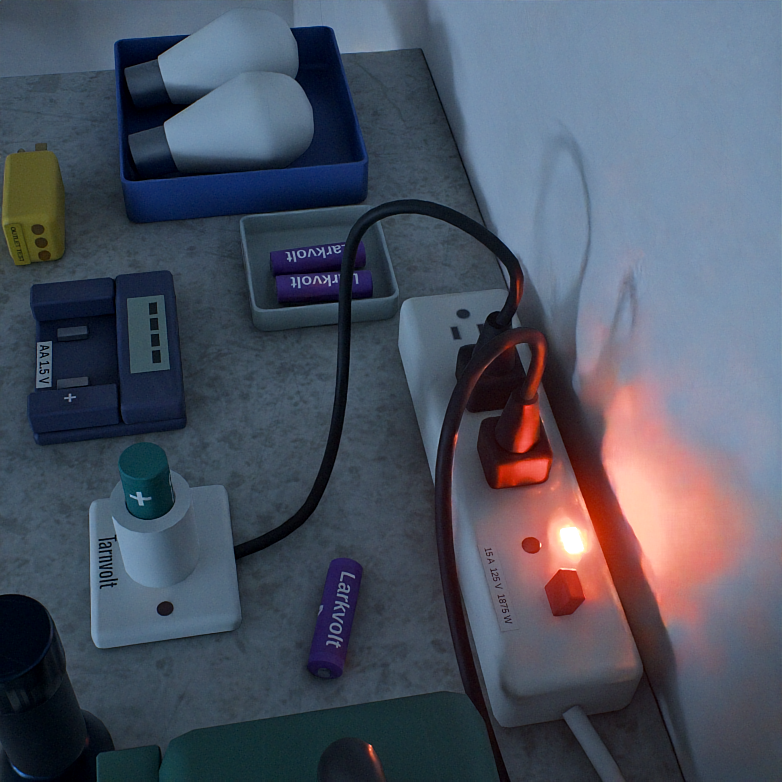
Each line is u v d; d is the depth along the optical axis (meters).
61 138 0.682
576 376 0.515
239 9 0.674
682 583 0.419
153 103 0.685
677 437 0.409
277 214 0.621
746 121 0.332
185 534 0.454
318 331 0.586
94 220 0.635
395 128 0.701
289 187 0.633
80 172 0.662
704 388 0.381
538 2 0.509
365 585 0.488
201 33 0.672
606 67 0.436
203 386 0.558
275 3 1.543
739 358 0.354
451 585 0.410
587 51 0.455
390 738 0.287
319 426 0.545
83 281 0.572
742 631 0.373
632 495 0.461
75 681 0.455
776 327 0.328
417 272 0.617
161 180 0.614
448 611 0.414
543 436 0.472
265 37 0.665
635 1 0.402
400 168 0.675
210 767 0.280
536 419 0.458
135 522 0.443
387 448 0.538
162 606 0.464
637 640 0.475
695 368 0.387
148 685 0.455
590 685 0.428
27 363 0.564
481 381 0.491
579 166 0.479
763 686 0.363
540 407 0.510
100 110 0.702
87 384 0.541
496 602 0.444
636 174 0.419
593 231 0.471
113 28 1.528
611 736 0.448
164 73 0.674
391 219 0.645
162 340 0.547
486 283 0.614
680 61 0.371
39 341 0.563
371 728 0.288
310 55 0.731
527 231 0.566
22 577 0.485
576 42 0.466
